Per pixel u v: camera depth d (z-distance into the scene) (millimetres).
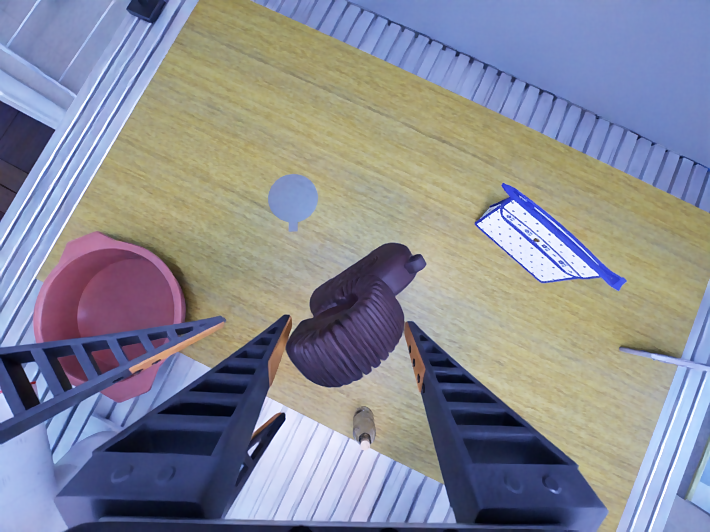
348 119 577
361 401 529
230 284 545
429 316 544
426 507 516
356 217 559
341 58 588
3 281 542
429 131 577
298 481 517
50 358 119
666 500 522
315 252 552
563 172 573
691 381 542
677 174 579
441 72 591
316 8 600
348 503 515
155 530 61
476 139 577
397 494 529
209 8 595
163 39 590
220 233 553
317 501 526
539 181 571
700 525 1033
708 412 1232
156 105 575
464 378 128
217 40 589
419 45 595
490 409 108
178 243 551
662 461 528
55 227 553
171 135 570
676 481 525
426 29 582
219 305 541
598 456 526
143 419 92
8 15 775
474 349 540
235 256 550
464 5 507
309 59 587
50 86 932
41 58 879
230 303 542
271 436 146
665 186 575
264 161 567
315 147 571
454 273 552
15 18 789
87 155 567
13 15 783
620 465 525
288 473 518
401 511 515
